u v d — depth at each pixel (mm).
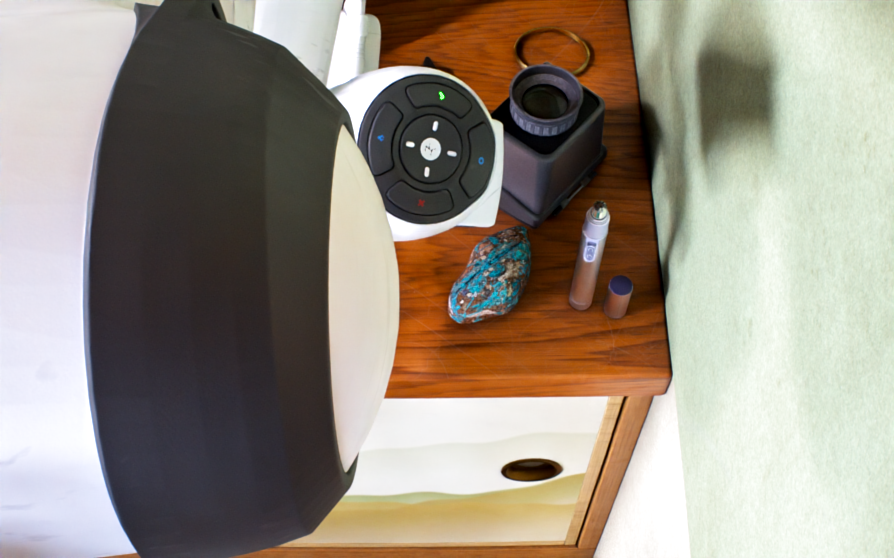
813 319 597
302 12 607
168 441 210
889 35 486
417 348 948
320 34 620
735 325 751
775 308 663
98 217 204
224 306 206
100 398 205
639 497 1087
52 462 212
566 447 1115
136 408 206
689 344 882
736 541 742
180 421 208
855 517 532
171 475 213
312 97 236
